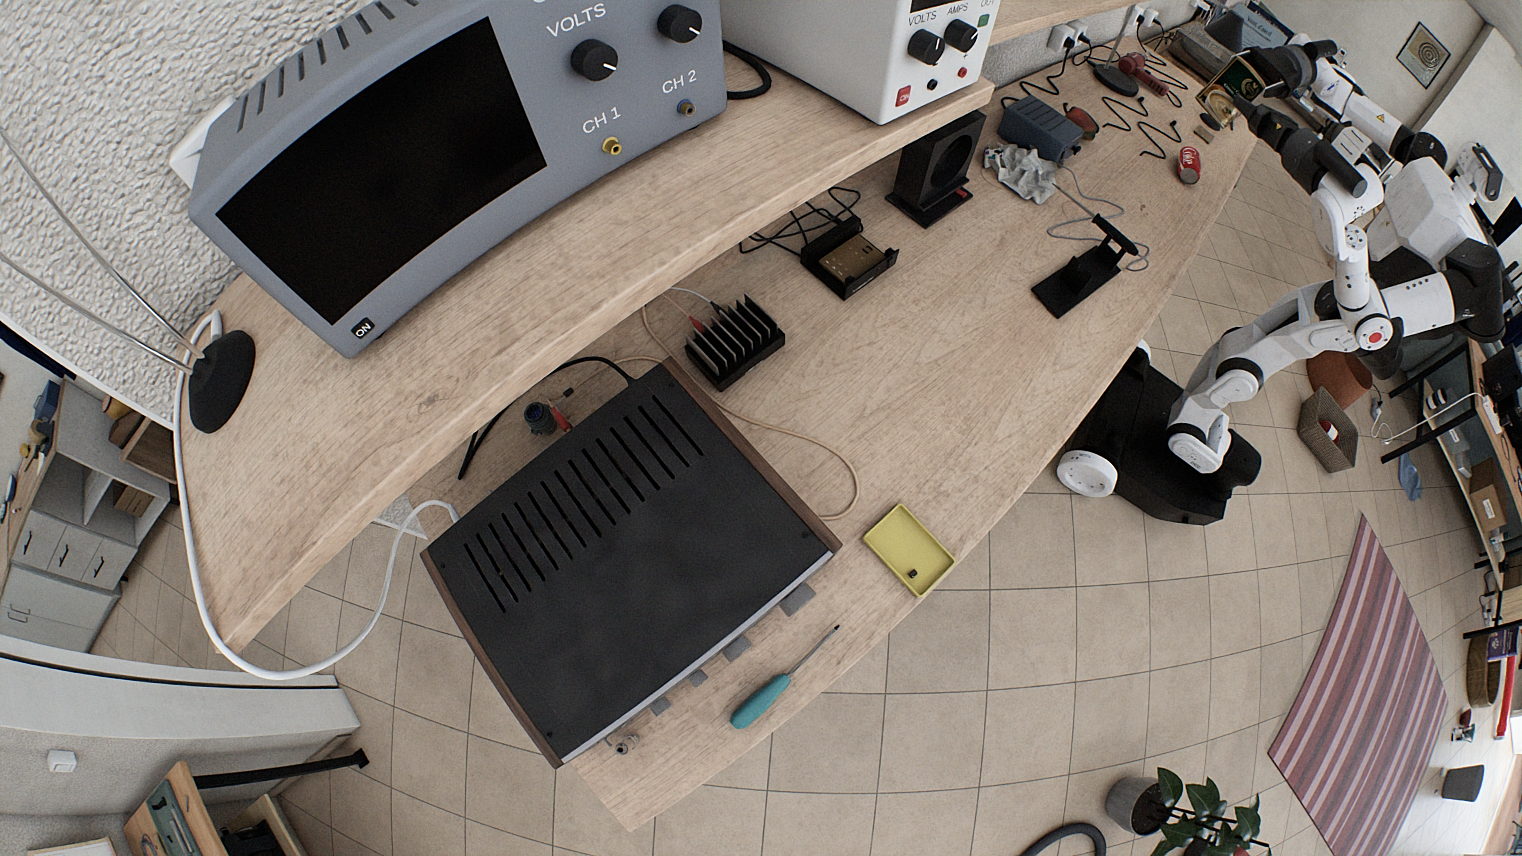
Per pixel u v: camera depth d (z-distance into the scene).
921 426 0.722
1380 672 1.085
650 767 0.549
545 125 0.252
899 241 0.854
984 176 0.928
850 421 0.727
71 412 0.883
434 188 0.230
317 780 1.118
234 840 0.629
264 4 0.187
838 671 0.597
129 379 0.261
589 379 0.759
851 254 0.825
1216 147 1.052
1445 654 0.992
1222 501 1.329
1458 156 0.273
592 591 0.521
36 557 0.680
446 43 0.174
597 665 0.490
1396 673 1.055
